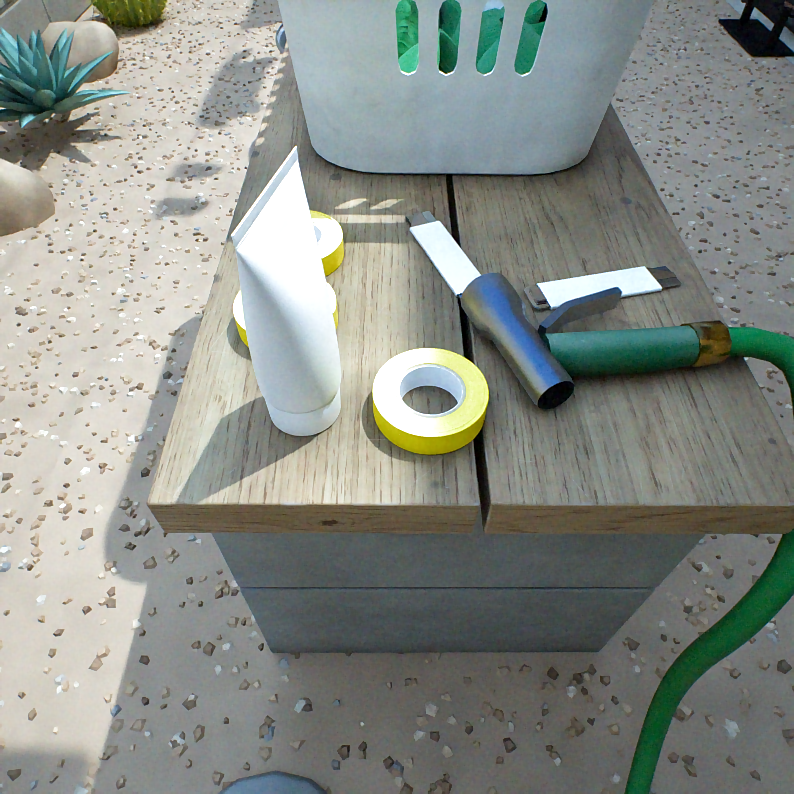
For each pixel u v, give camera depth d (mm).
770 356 397
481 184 554
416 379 387
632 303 449
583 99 504
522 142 532
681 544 475
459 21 644
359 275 467
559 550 483
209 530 360
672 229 512
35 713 654
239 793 596
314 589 548
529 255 486
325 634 643
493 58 604
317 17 452
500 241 497
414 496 340
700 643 454
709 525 358
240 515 346
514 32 454
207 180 1359
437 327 430
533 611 591
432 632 640
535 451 361
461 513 345
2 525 797
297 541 468
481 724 653
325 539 465
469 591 550
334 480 346
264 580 528
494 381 397
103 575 754
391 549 480
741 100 1654
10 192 1183
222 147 1457
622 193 547
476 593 554
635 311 443
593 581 533
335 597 560
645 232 508
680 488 345
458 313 440
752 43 1902
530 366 370
